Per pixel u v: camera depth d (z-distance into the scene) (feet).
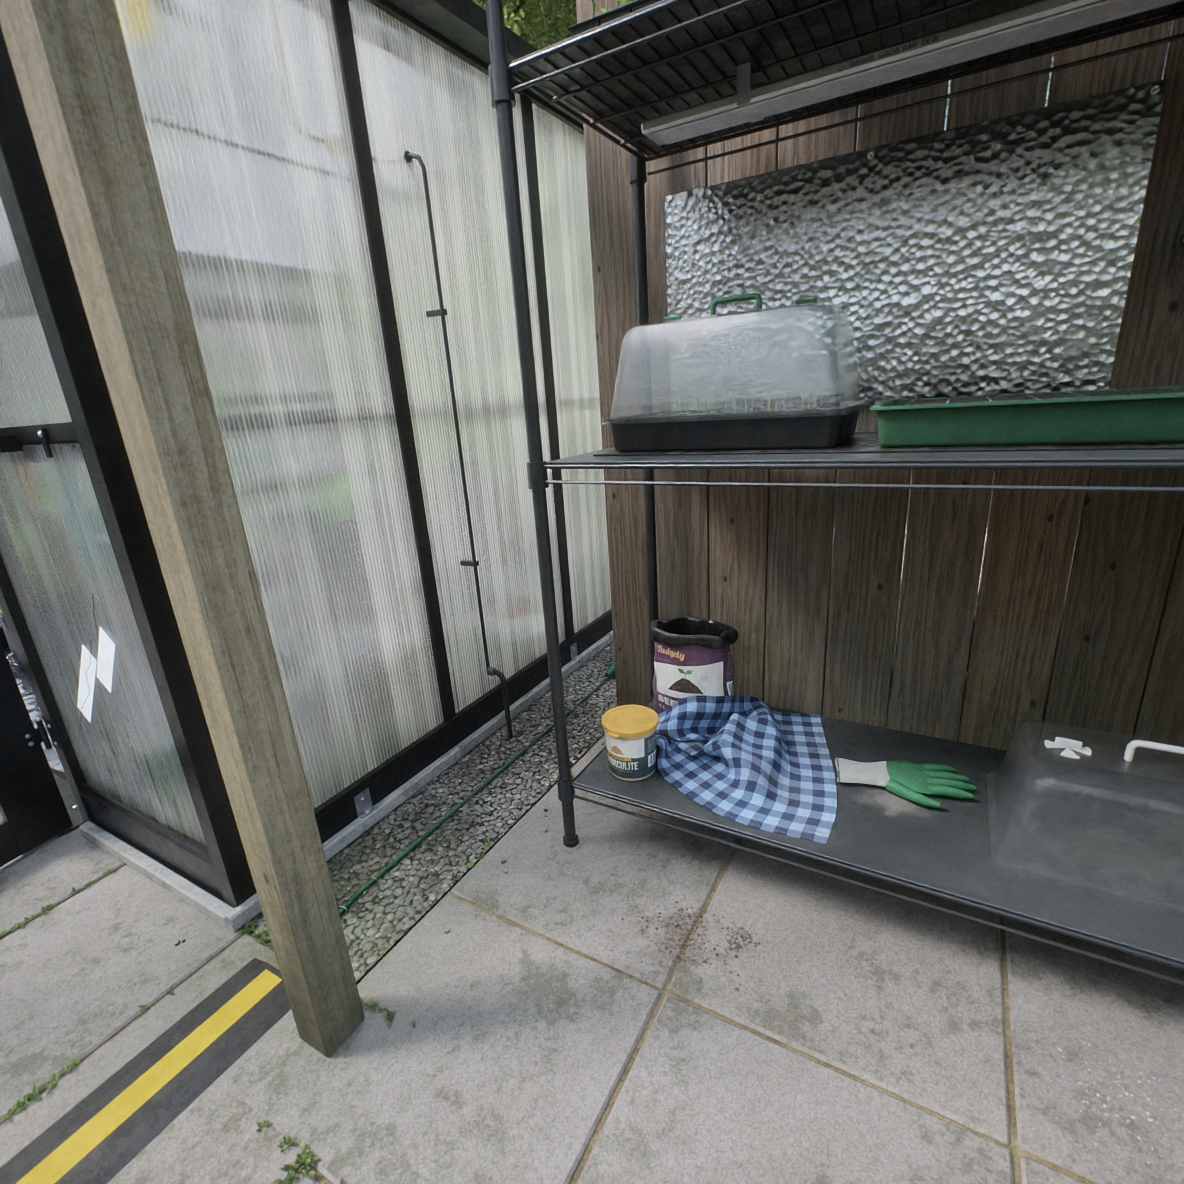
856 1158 2.453
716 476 4.668
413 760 4.990
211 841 3.665
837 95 2.955
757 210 3.984
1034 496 3.723
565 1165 2.492
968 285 3.566
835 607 4.521
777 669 4.898
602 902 3.773
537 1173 2.472
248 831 2.621
